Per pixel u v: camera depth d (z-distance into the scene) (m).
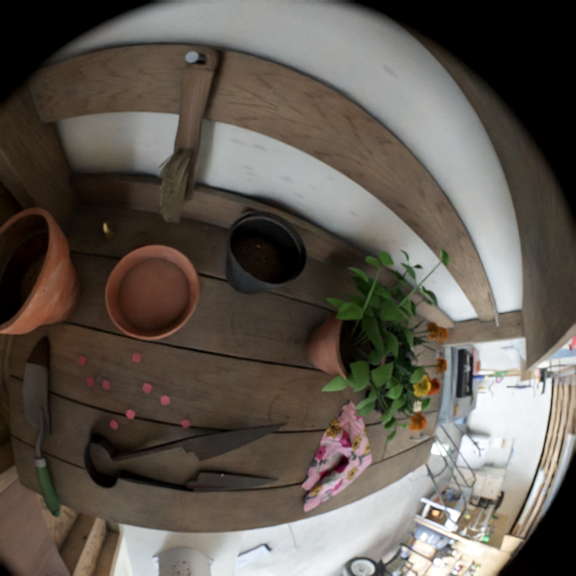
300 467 0.317
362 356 0.280
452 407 0.531
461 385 0.531
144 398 0.251
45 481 0.137
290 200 0.264
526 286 0.136
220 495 0.264
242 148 0.180
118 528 0.662
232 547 0.366
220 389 0.289
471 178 0.097
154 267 0.269
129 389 0.245
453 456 2.593
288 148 0.173
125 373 0.246
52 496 0.136
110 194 0.222
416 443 0.466
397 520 1.699
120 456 0.206
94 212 0.242
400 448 0.429
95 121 0.102
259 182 0.237
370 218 0.255
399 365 0.341
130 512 0.207
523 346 0.287
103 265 0.246
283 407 0.319
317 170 0.197
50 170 0.118
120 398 0.238
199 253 0.301
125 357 0.248
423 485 1.973
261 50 0.054
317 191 0.234
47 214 0.115
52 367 0.201
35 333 0.193
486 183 0.086
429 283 0.373
